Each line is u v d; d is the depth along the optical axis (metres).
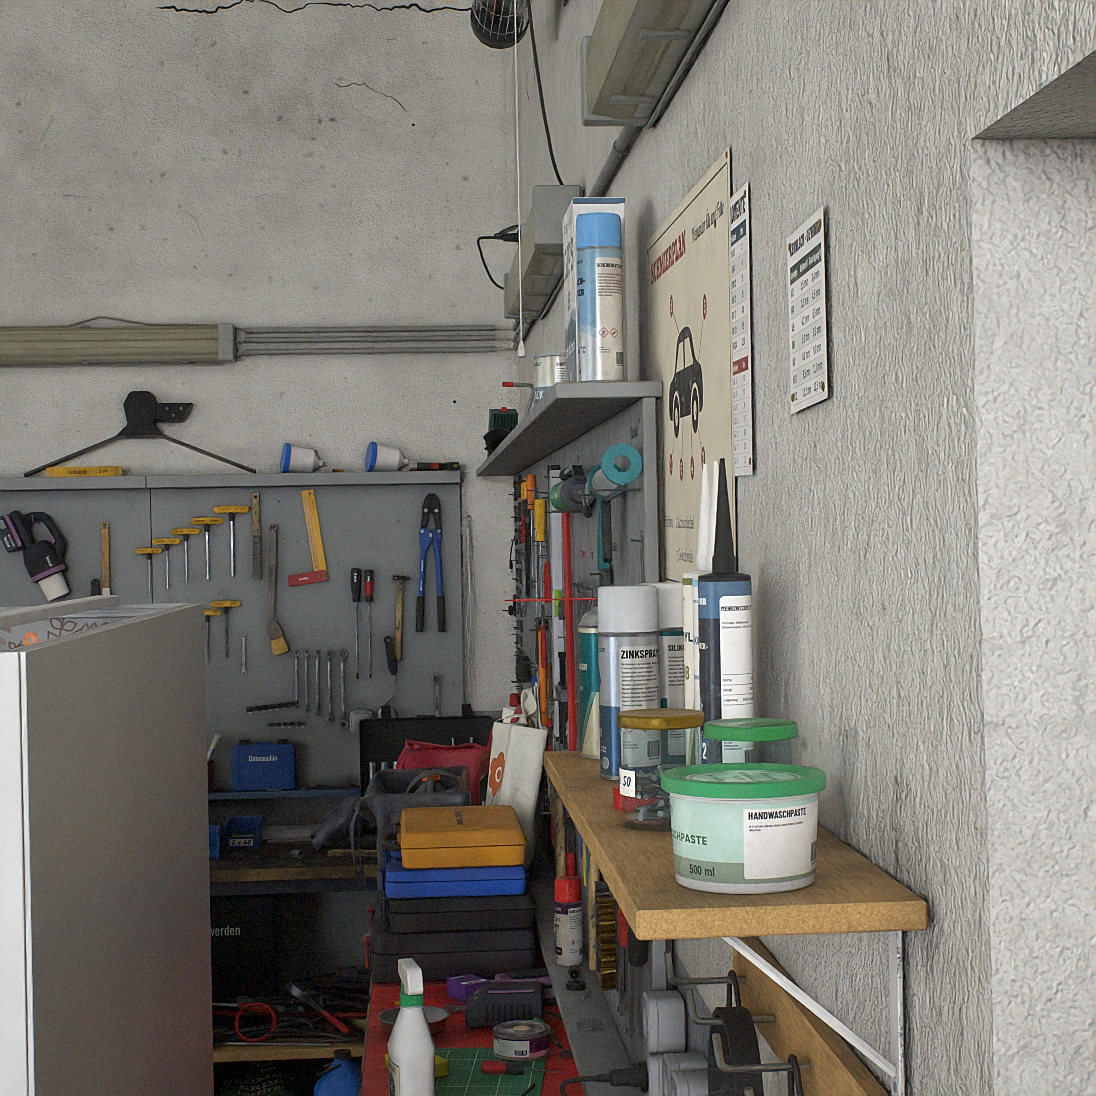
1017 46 1.021
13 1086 1.771
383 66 5.952
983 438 1.111
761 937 1.851
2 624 2.258
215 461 5.920
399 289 5.958
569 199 3.604
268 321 5.927
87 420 5.888
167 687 2.641
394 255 5.958
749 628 1.662
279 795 5.825
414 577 5.934
